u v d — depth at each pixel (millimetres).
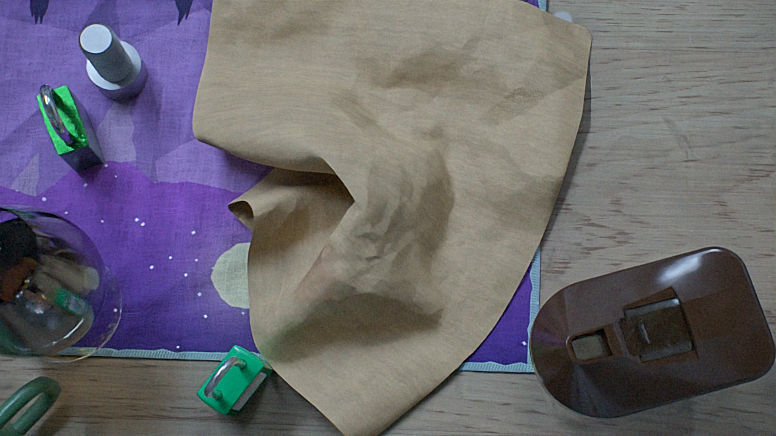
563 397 674
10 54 859
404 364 806
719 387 679
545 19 845
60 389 790
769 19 855
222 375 725
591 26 856
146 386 815
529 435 805
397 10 846
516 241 824
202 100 827
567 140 829
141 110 849
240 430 809
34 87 854
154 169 841
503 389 811
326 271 782
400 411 803
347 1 857
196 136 811
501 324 817
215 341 819
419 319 809
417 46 836
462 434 806
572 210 832
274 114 803
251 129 797
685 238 827
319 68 851
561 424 806
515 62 832
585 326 665
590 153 839
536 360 680
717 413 805
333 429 808
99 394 815
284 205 804
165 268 828
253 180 839
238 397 766
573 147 840
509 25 836
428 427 807
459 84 839
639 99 846
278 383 814
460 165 836
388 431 807
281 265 823
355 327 805
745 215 829
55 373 818
